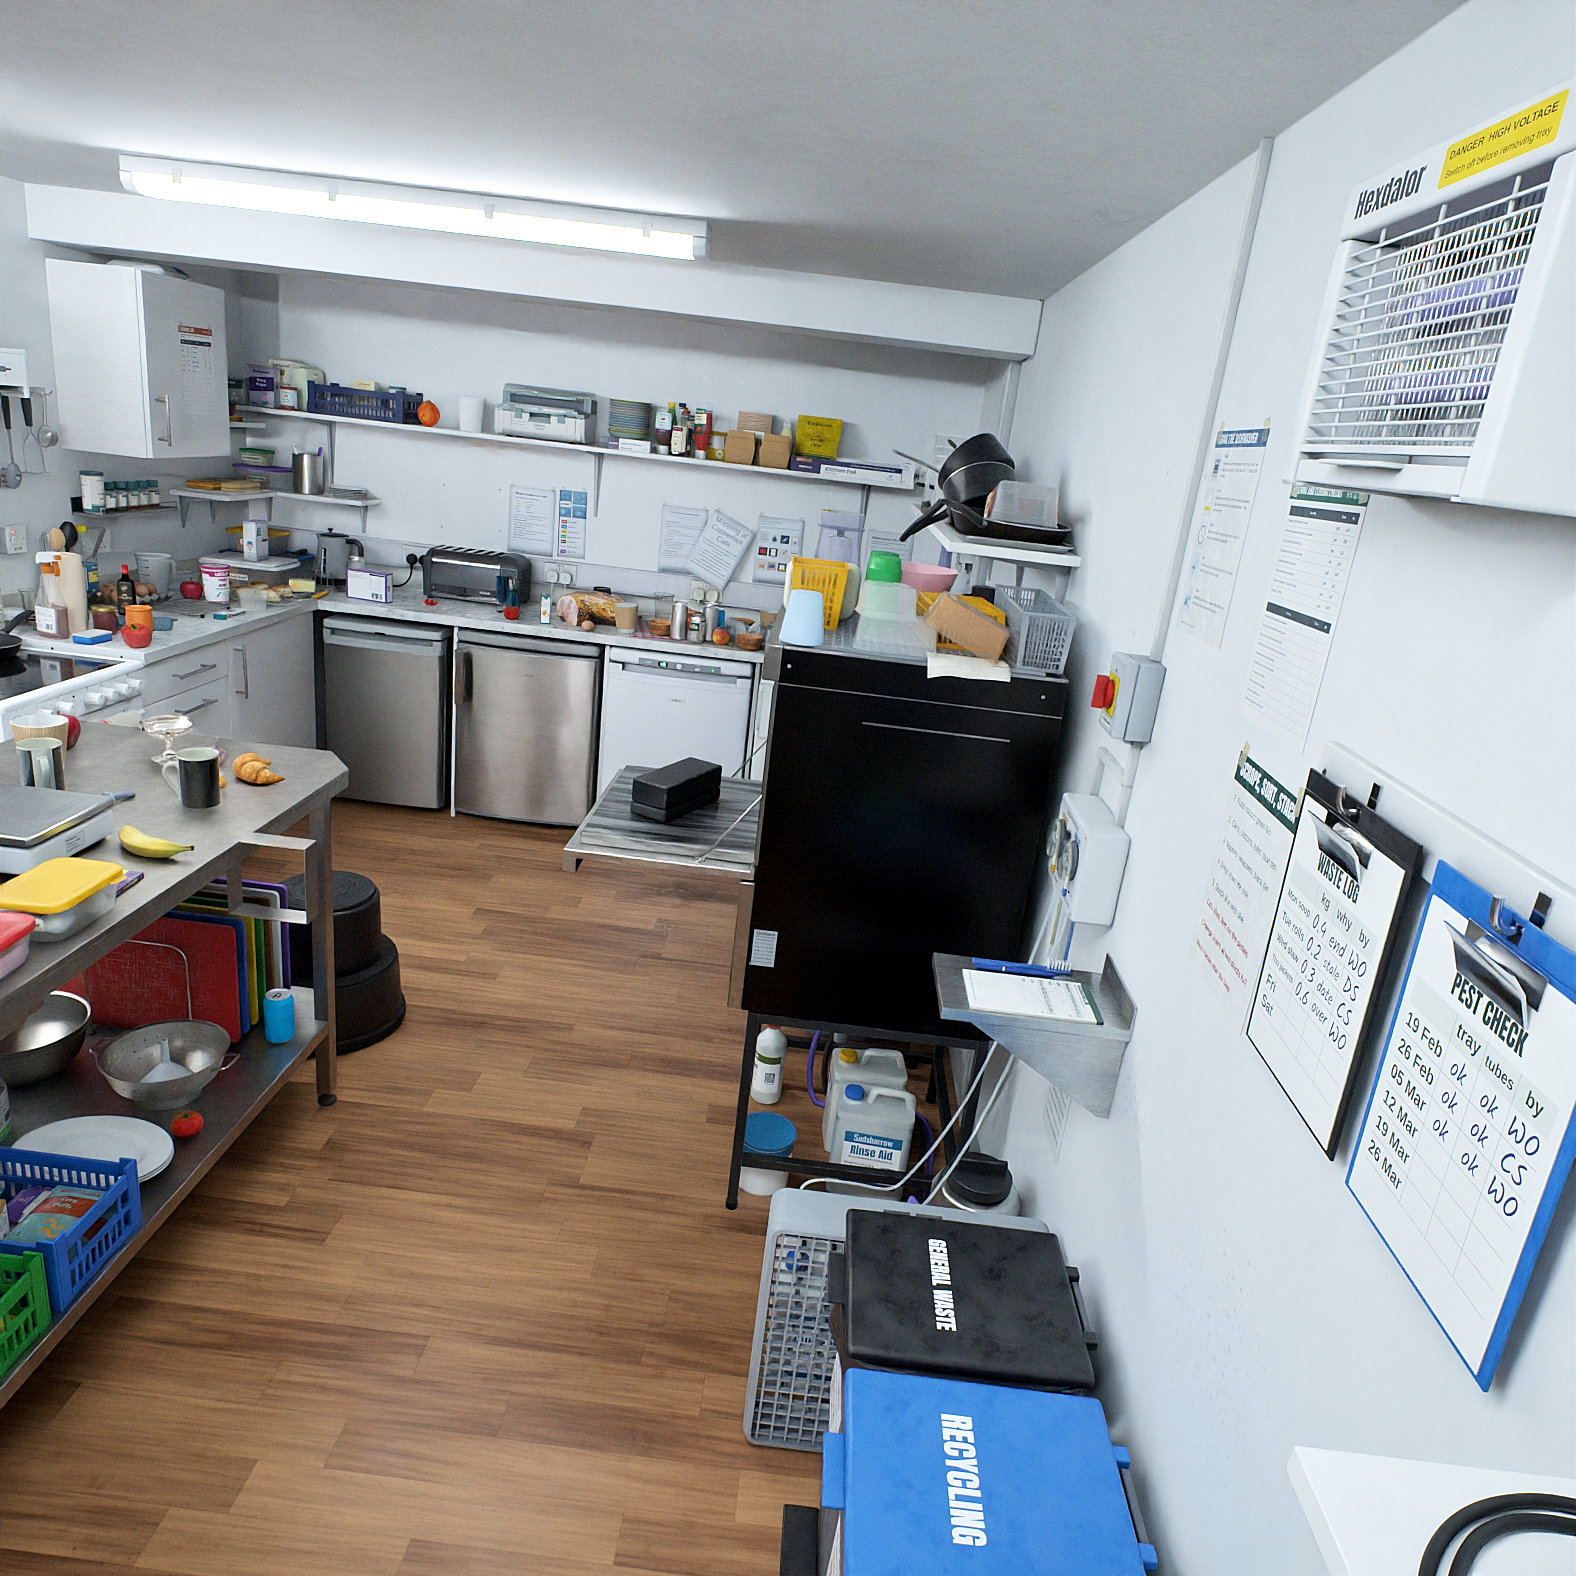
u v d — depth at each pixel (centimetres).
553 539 490.7
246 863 407.6
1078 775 222.1
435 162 238.6
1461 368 78.5
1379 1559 51.9
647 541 489.6
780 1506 187.9
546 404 458.4
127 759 244.8
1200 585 162.3
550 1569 173.1
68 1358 199.1
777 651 214.9
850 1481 127.4
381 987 304.6
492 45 154.3
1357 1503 54.7
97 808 197.7
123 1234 194.1
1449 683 95.1
